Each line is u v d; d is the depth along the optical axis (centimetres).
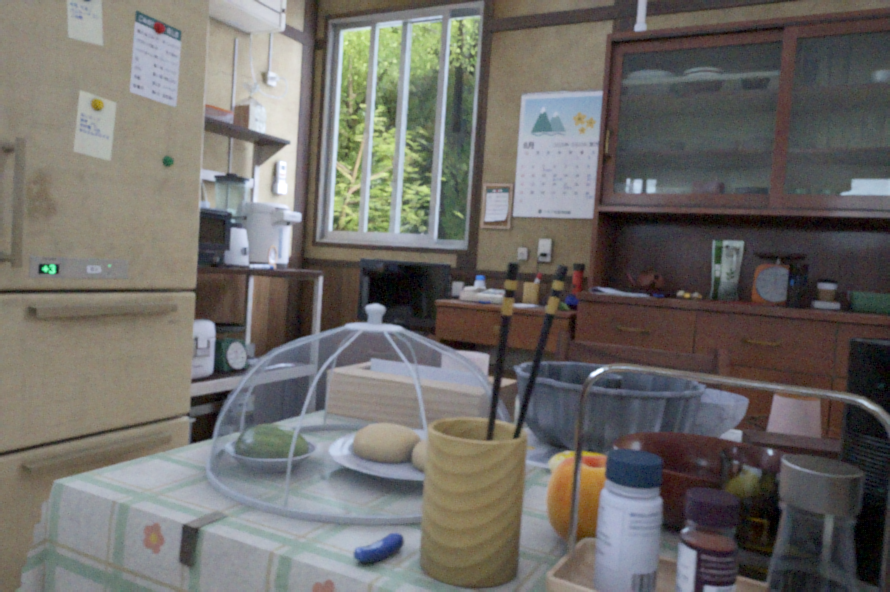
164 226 199.1
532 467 83.6
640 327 244.2
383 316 324.9
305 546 56.7
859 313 224.9
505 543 51.8
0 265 158.9
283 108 350.4
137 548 62.0
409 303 319.3
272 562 55.1
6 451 167.3
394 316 322.6
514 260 317.7
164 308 197.1
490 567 51.3
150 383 199.1
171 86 197.3
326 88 365.8
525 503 70.6
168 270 201.6
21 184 155.4
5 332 161.1
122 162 185.2
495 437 57.8
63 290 180.2
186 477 71.7
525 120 314.0
